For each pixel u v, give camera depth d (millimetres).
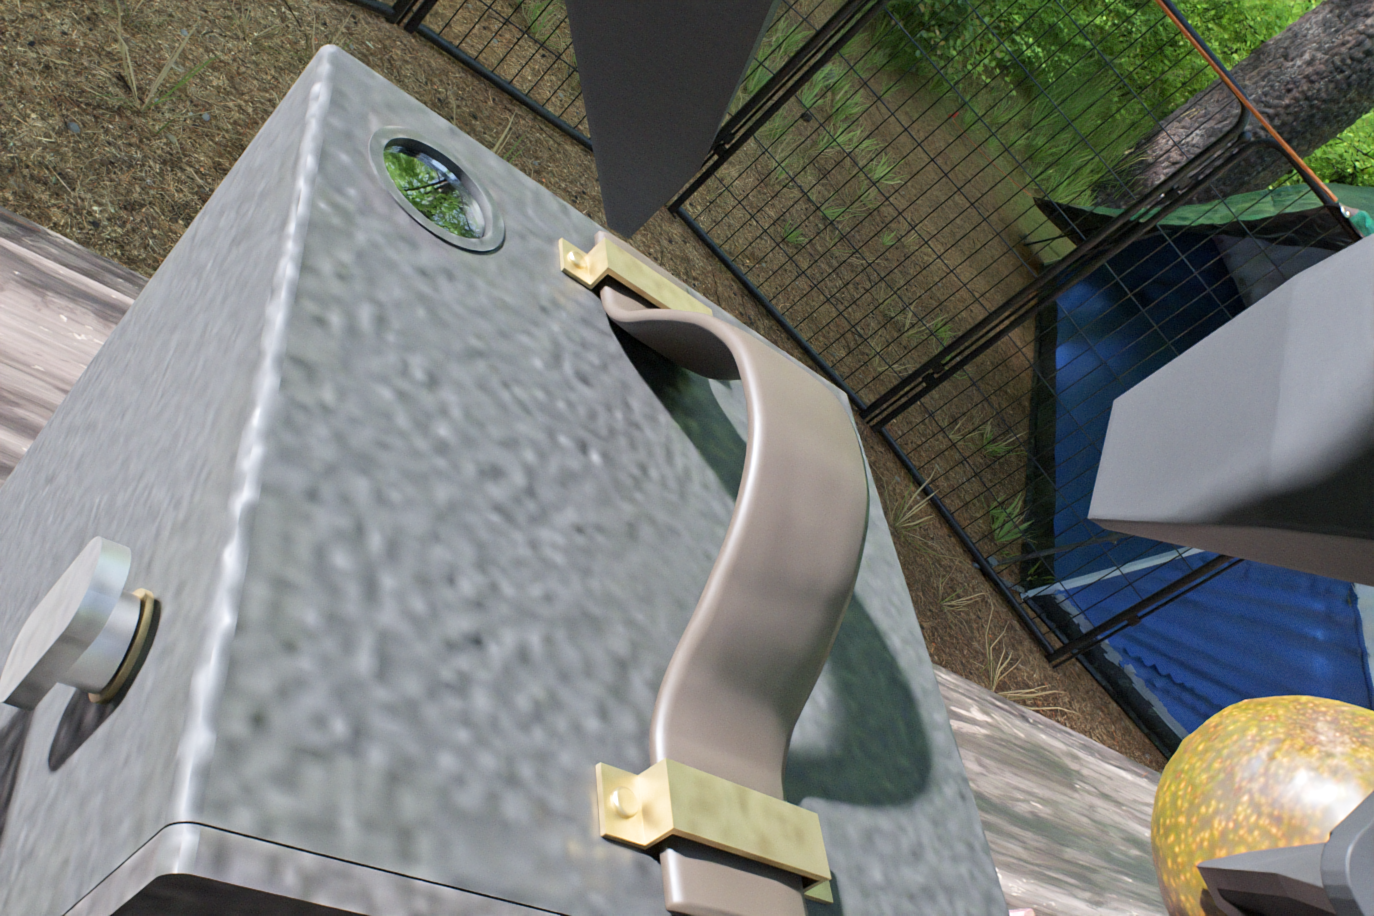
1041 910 367
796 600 107
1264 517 63
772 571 105
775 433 108
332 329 103
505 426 113
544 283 135
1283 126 6326
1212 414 72
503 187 142
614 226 70
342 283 108
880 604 148
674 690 101
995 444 3146
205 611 79
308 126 121
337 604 86
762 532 104
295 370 97
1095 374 3850
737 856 97
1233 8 7790
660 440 133
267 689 77
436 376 110
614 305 139
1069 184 6476
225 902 69
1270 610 2648
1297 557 65
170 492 99
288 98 135
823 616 109
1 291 225
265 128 138
